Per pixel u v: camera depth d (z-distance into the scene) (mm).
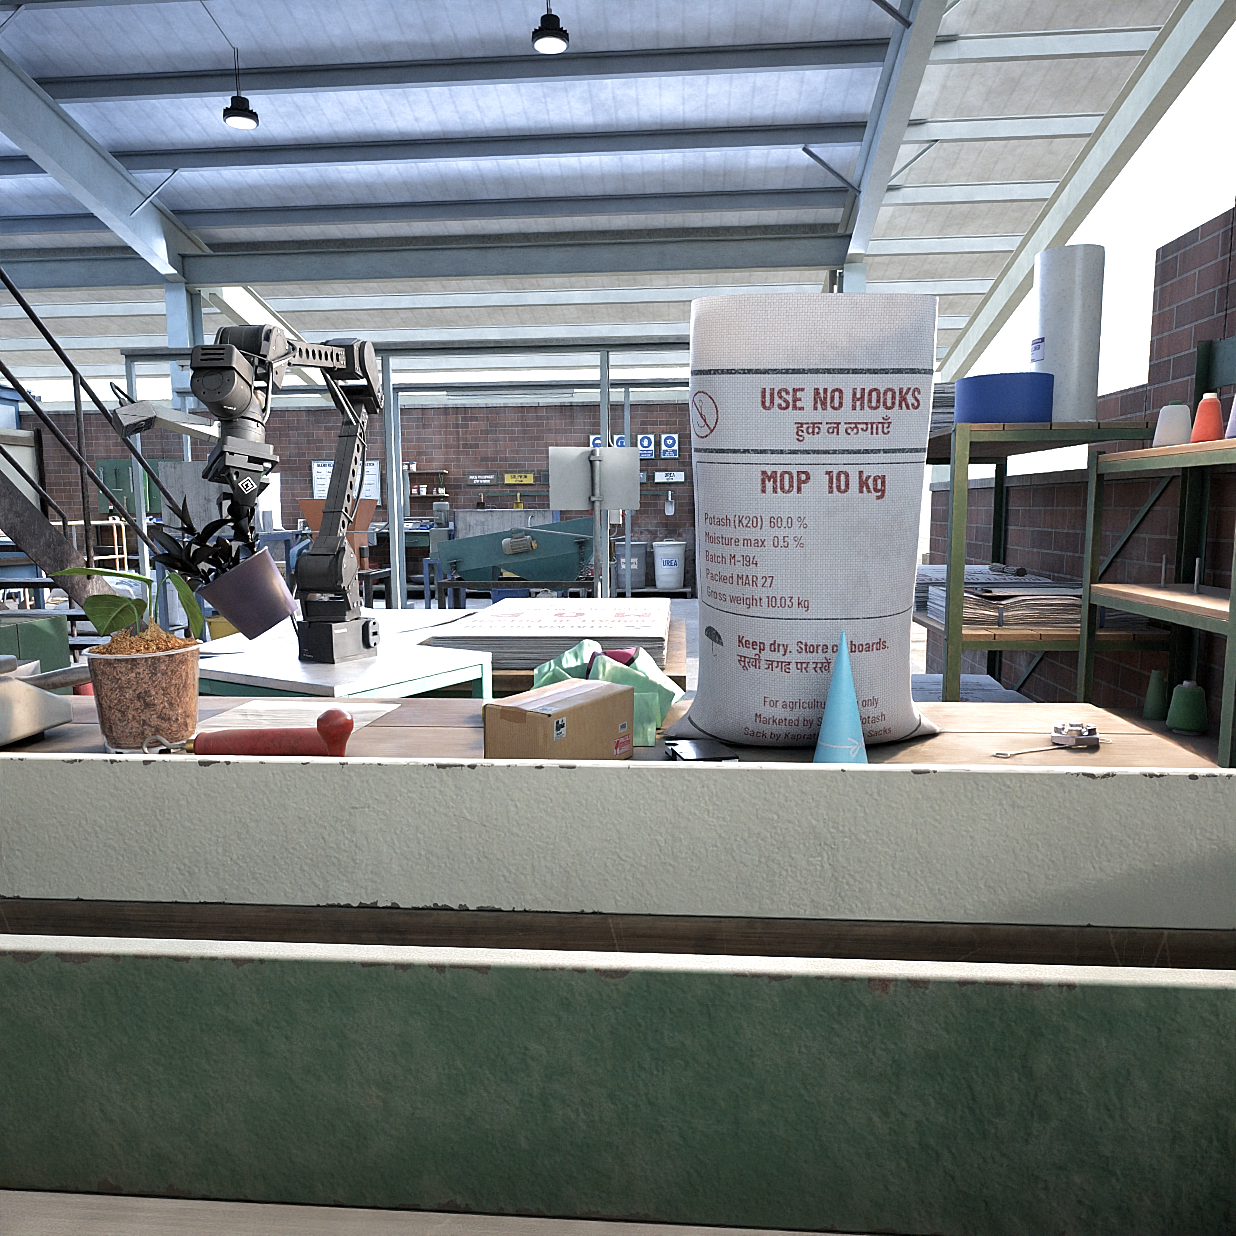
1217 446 1885
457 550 7001
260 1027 334
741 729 961
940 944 570
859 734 890
